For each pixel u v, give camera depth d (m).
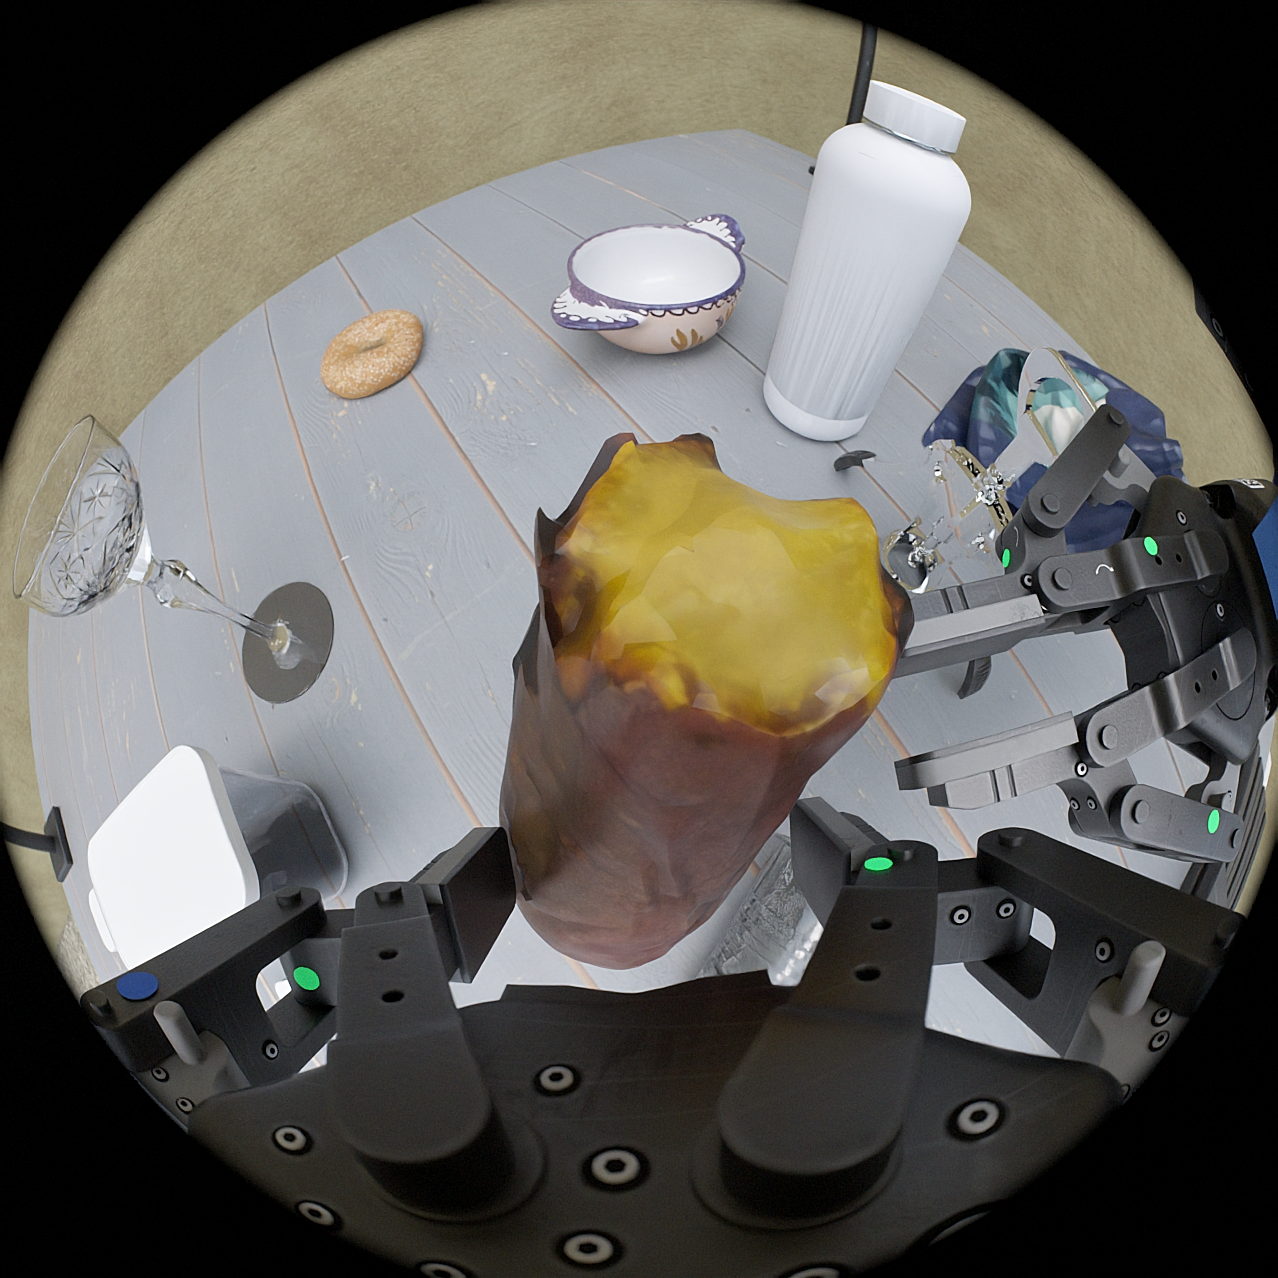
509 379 0.304
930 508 0.218
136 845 0.124
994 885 0.059
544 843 0.102
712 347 0.310
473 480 0.282
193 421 0.319
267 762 0.237
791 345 0.229
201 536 0.281
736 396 0.297
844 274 0.169
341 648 0.255
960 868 0.067
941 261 0.149
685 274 0.302
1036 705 0.239
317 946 0.062
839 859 0.078
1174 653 0.070
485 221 0.376
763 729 0.062
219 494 0.291
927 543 0.225
